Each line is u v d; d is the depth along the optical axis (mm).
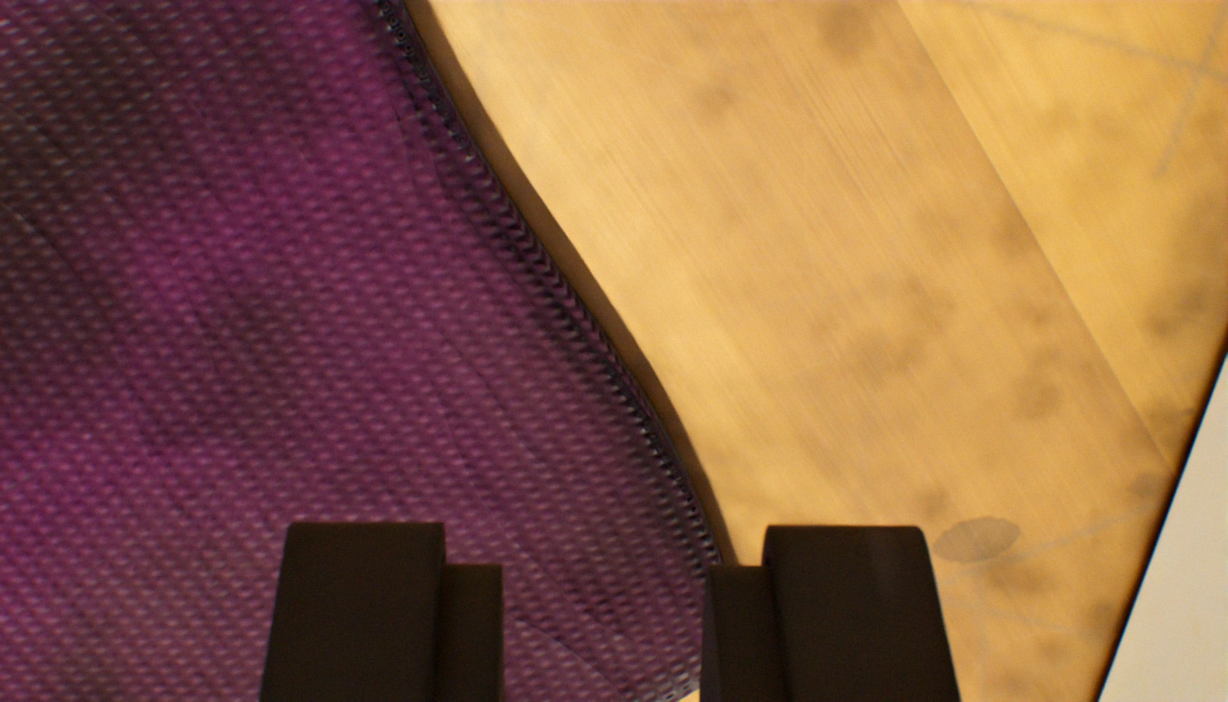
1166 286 180
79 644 189
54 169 167
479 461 182
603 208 174
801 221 176
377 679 72
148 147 167
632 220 175
